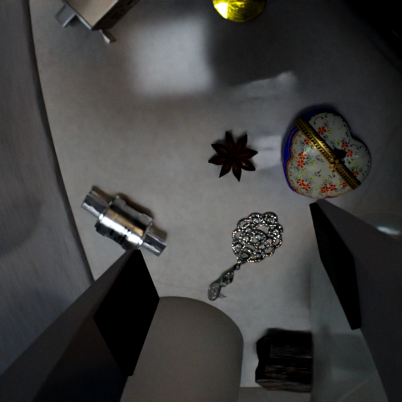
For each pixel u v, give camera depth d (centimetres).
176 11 20.3
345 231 6.5
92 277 31.2
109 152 25.2
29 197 22.9
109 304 7.1
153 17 20.6
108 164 25.6
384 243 5.5
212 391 22.9
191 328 26.9
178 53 21.5
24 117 22.3
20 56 21.3
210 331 27.4
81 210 27.6
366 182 23.4
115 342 6.8
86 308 6.8
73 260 28.2
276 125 22.7
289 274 27.6
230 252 27.4
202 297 29.7
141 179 25.7
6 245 20.1
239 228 26.1
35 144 23.7
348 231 6.5
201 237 27.2
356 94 20.9
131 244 24.8
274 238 26.0
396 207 23.8
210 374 24.0
